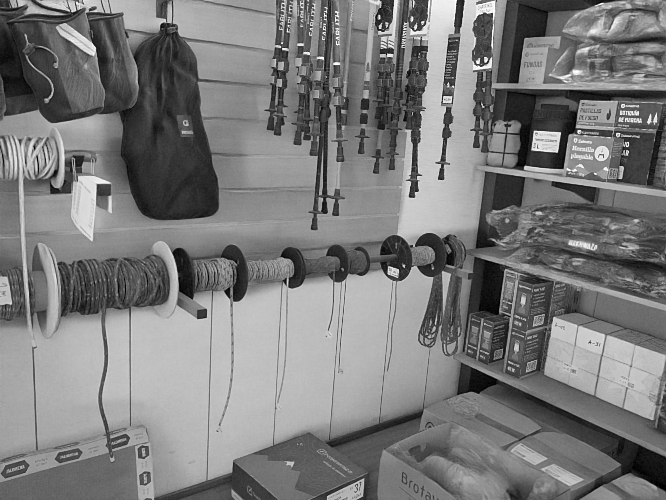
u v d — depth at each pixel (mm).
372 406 2391
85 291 1393
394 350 2398
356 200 2084
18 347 1537
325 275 2073
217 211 1771
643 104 1937
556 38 2222
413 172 1921
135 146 1500
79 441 1679
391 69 1844
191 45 1617
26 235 1484
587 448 2018
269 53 1762
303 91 1589
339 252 1891
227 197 1781
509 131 2260
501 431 2102
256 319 1963
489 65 1804
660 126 1916
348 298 2188
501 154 2277
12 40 1173
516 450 1968
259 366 2011
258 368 2011
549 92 2247
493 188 2467
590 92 2085
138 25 1524
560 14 2379
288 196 1910
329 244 2054
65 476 1634
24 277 1301
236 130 1751
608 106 2026
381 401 2418
